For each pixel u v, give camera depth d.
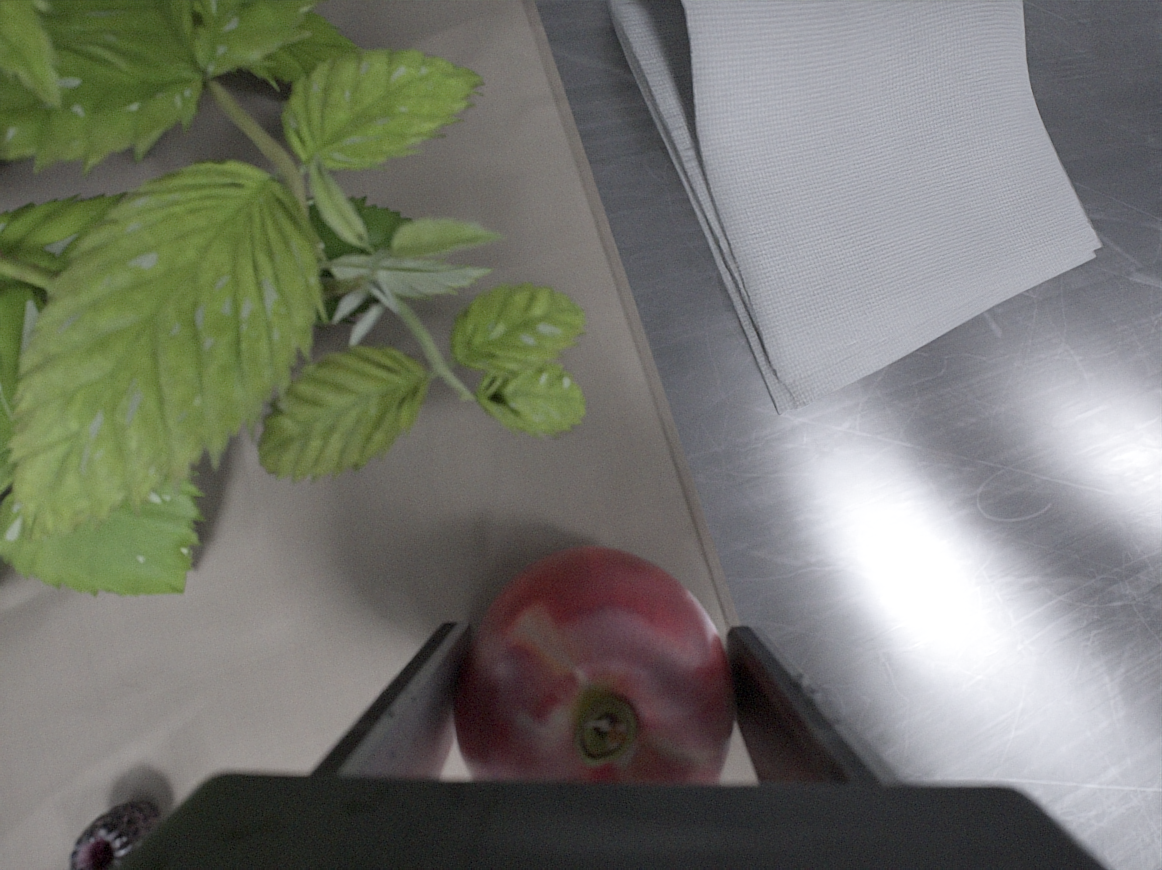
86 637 0.100
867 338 0.137
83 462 0.073
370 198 0.122
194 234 0.073
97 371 0.072
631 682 0.081
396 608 0.111
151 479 0.074
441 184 0.126
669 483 0.125
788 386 0.133
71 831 0.095
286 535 0.109
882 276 0.139
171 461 0.074
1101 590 0.144
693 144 0.135
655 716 0.082
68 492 0.074
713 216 0.134
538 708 0.076
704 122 0.128
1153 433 0.156
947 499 0.139
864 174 0.143
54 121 0.073
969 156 0.149
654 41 0.135
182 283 0.073
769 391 0.134
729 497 0.128
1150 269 0.165
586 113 0.136
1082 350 0.155
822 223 0.138
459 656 0.096
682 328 0.132
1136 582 0.147
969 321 0.149
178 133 0.116
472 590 0.114
